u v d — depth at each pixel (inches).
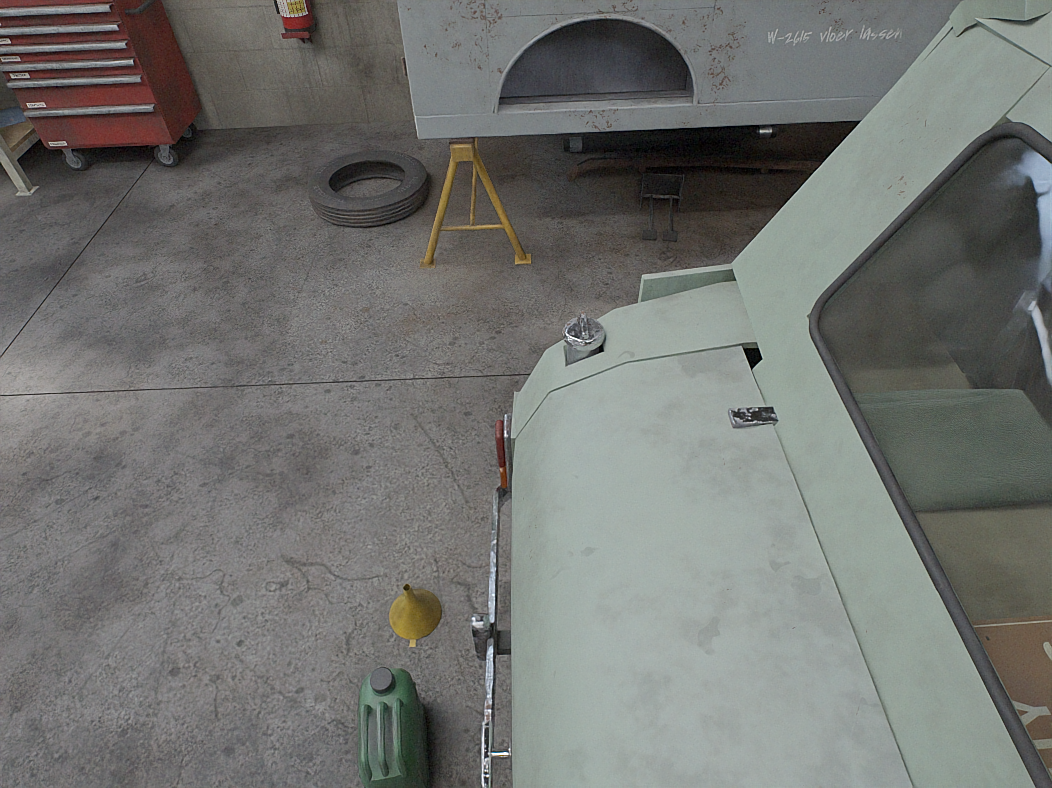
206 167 142.32
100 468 85.18
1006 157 38.67
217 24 139.72
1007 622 27.95
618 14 84.16
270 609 70.83
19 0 117.26
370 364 97.16
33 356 100.97
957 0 83.89
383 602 70.95
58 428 90.33
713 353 39.54
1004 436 34.20
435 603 69.70
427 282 110.74
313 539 76.71
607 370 41.04
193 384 95.48
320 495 81.03
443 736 61.44
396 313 105.26
